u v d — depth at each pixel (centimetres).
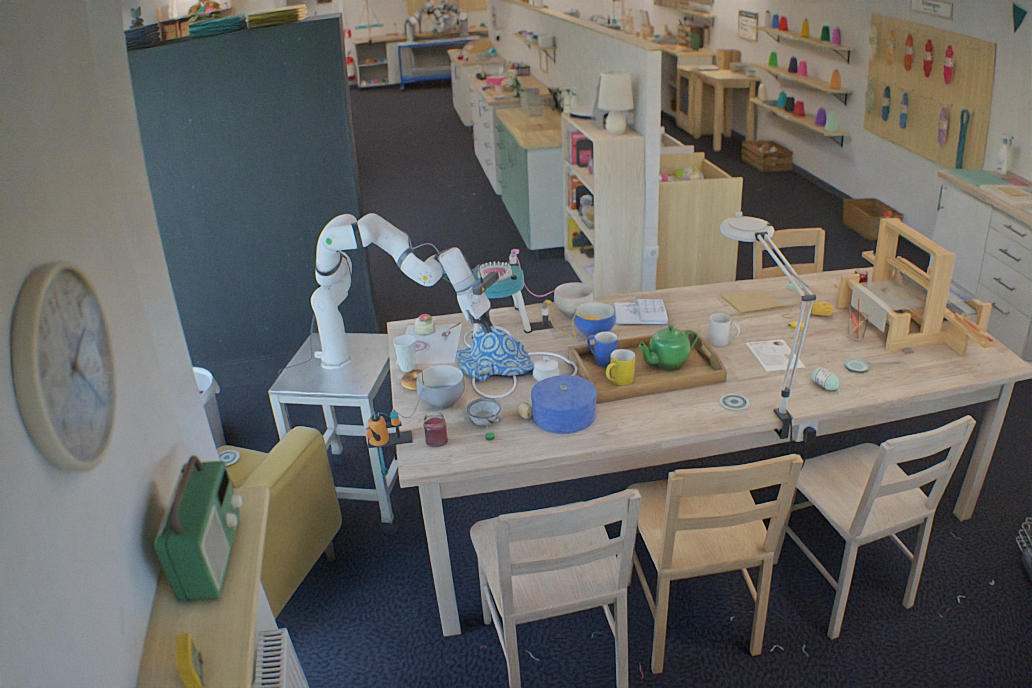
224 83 330.9
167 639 105.4
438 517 230.4
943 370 255.0
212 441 154.2
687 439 229.2
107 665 89.4
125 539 106.1
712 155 780.0
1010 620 241.6
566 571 222.6
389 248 256.7
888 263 293.5
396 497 323.4
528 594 215.0
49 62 89.9
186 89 327.7
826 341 275.9
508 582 200.1
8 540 70.5
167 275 135.4
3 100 76.3
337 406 386.4
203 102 332.7
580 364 255.2
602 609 266.0
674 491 201.5
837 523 234.2
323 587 277.4
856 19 574.2
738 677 236.0
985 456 275.2
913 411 254.4
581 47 531.5
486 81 696.8
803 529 296.1
